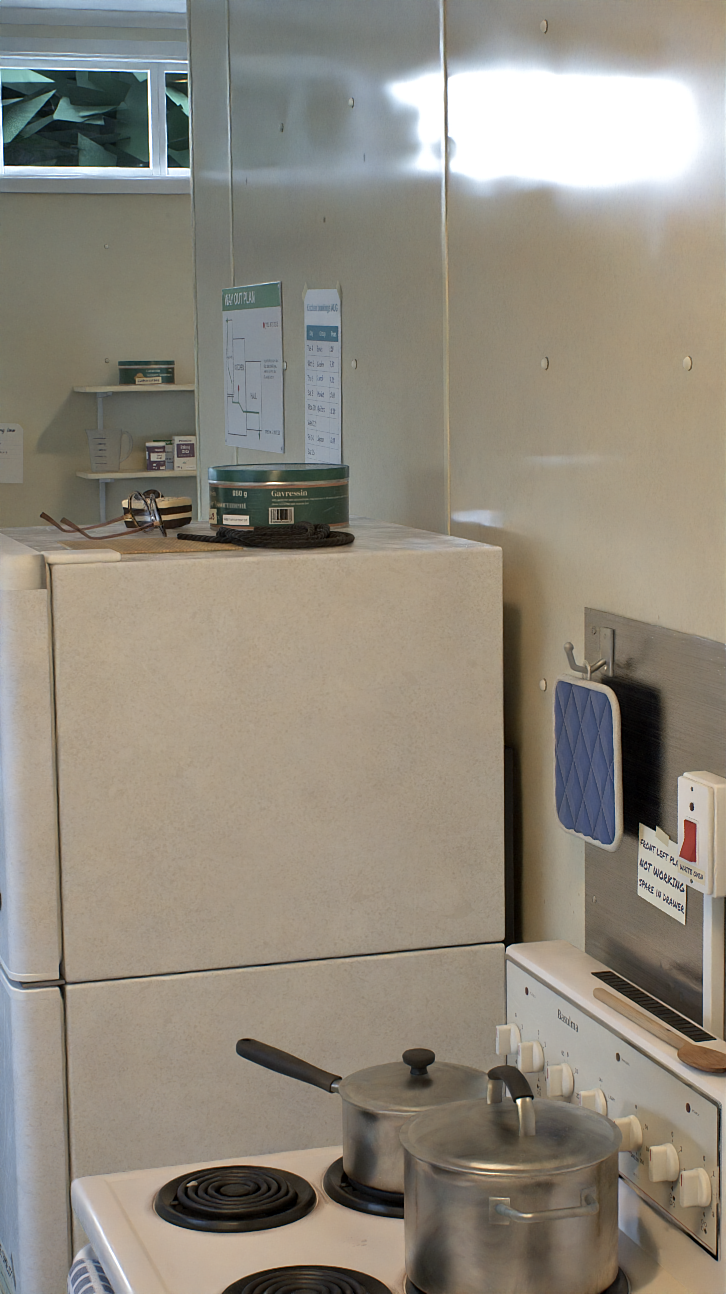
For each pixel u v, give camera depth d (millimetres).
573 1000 2476
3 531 3140
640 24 2447
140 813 2687
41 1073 2689
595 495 2633
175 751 2691
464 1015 2847
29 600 2617
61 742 2649
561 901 2801
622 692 2569
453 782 2804
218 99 4261
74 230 7882
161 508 3122
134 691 2667
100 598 2641
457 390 3070
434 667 2778
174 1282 2265
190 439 7898
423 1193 2173
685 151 2357
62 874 2672
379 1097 2458
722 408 2306
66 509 7992
